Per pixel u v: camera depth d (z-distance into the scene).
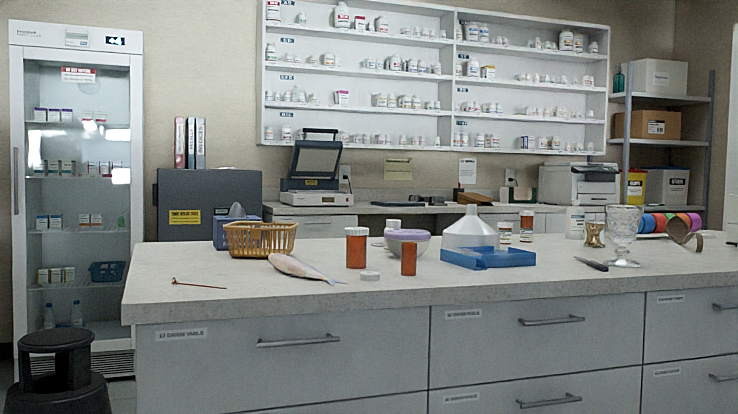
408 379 1.197
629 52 4.866
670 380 1.435
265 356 1.096
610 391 1.374
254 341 1.087
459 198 4.052
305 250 1.660
